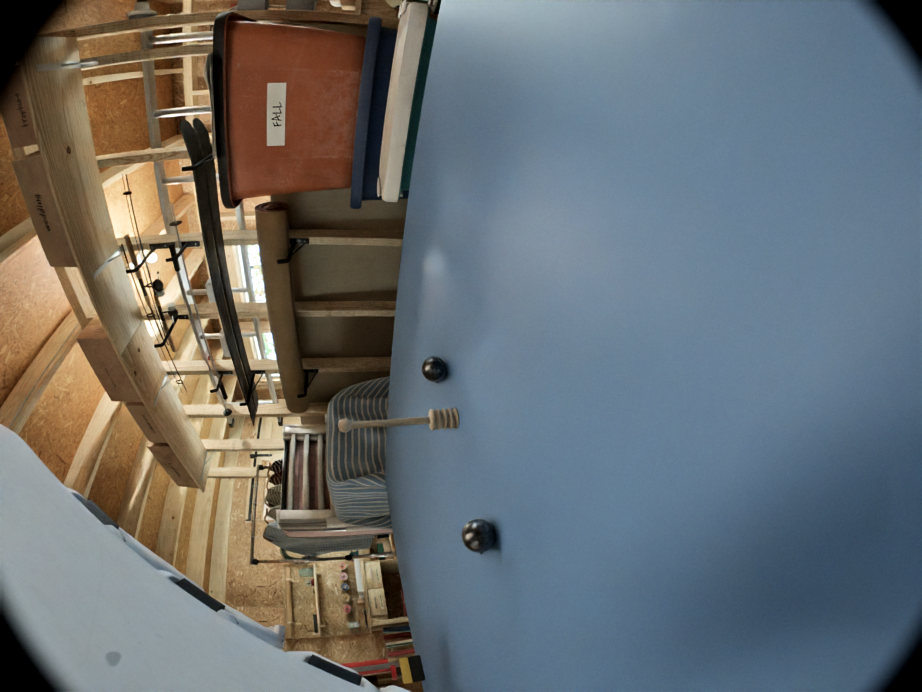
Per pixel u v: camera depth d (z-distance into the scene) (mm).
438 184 403
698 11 74
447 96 365
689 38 81
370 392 1790
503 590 238
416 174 546
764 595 67
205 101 2298
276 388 4597
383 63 818
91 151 875
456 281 337
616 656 119
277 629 338
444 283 379
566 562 163
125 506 1739
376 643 2925
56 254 872
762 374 76
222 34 612
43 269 1139
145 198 2102
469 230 299
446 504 394
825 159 54
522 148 201
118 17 1185
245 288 1681
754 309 78
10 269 917
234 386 4187
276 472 2227
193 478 1945
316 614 2889
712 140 84
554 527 176
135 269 1099
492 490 259
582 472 155
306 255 1640
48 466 1131
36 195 717
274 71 755
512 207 218
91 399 1572
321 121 905
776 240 70
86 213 923
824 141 53
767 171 69
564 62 149
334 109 895
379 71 830
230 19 641
